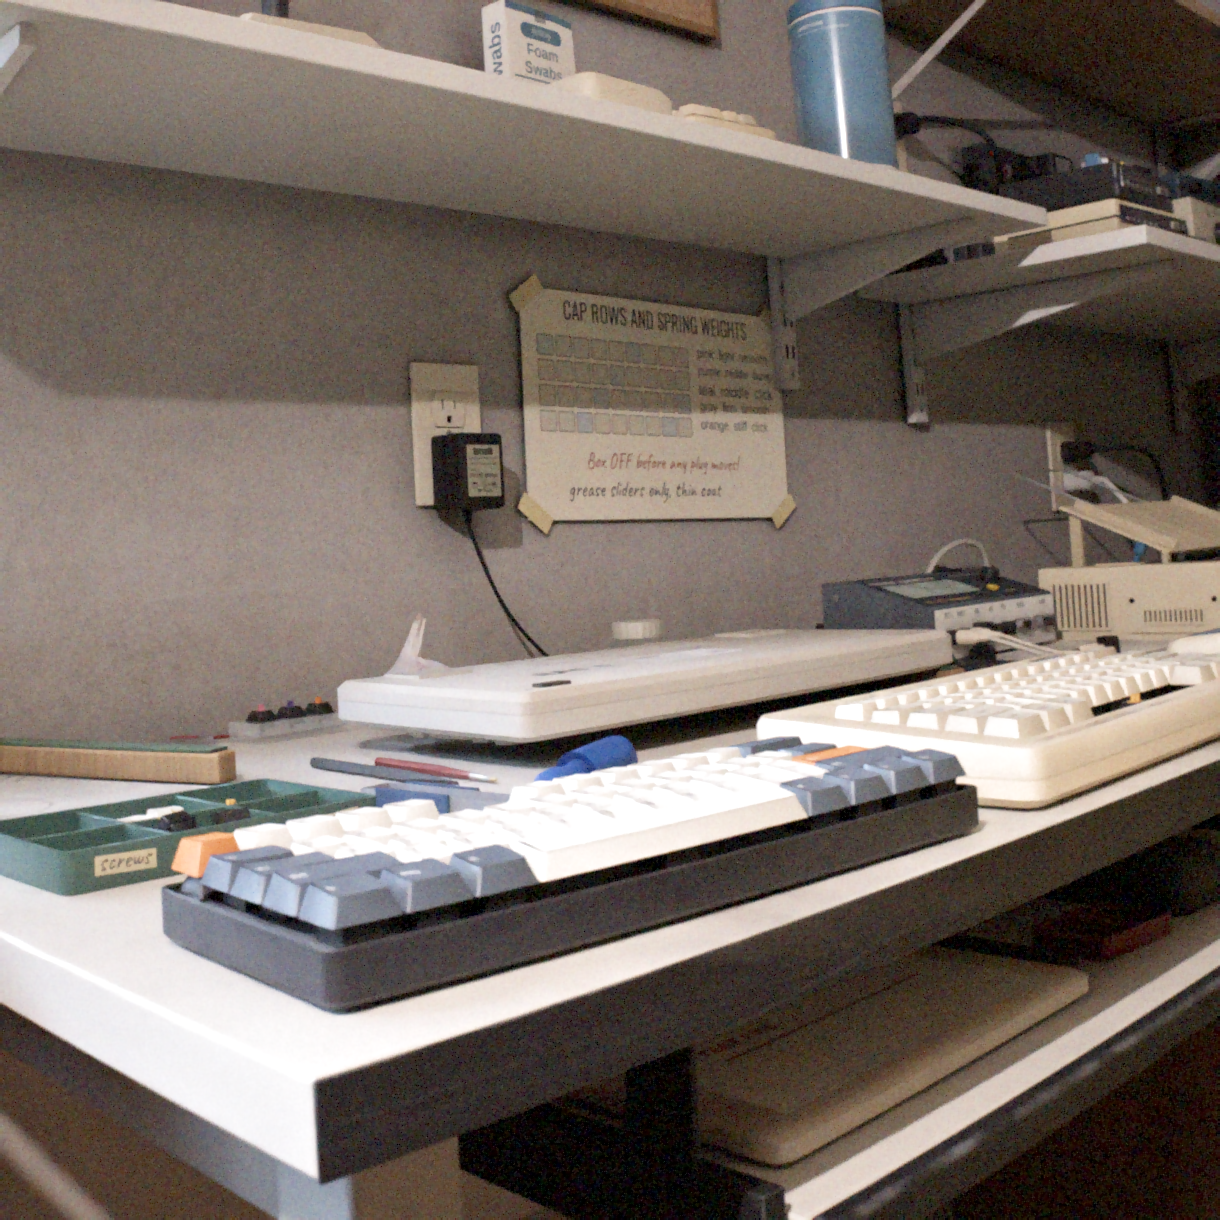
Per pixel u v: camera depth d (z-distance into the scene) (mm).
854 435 1535
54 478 954
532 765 770
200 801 615
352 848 428
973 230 1291
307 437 1087
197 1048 357
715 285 1410
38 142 927
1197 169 2158
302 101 876
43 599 941
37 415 951
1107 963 692
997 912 501
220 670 1020
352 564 1102
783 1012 626
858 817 493
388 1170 364
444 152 1007
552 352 1252
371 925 373
